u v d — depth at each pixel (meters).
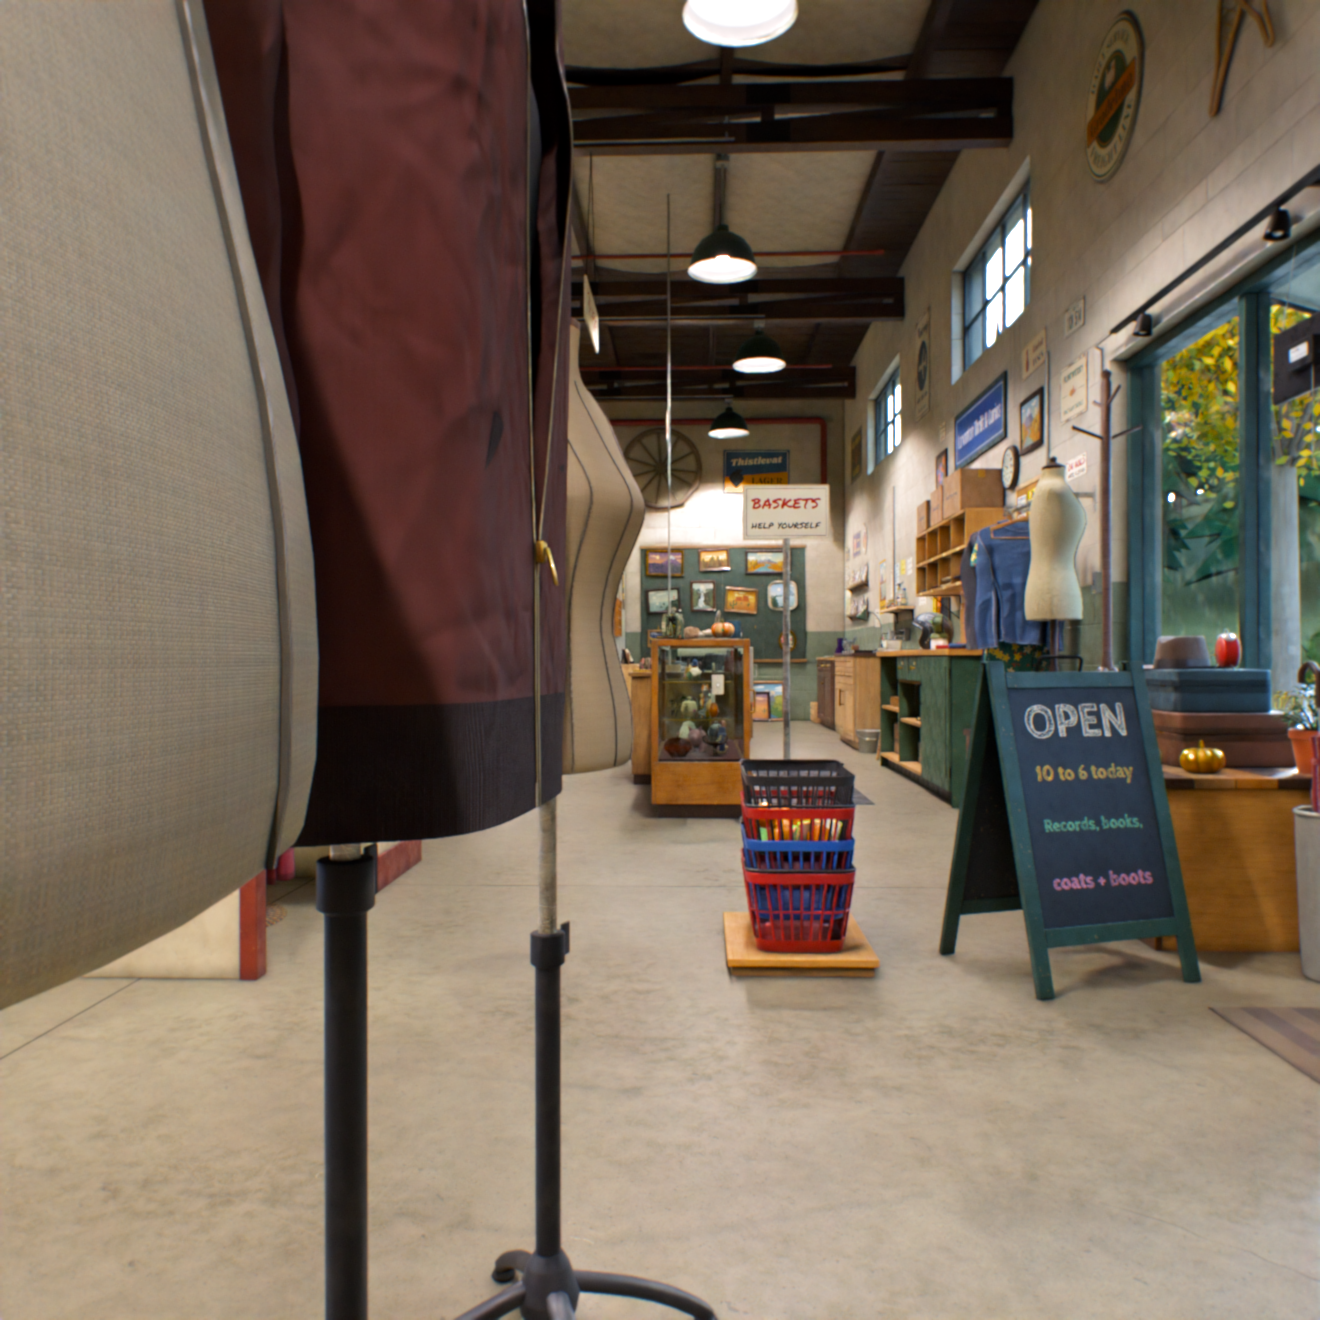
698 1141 1.897
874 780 7.512
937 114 6.949
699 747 6.122
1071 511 4.814
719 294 10.558
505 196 0.693
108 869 0.159
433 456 0.637
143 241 0.180
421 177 0.629
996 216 7.485
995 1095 2.094
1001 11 6.460
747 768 3.320
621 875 4.233
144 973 2.883
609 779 7.615
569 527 1.187
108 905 0.161
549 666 0.819
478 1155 1.846
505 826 5.483
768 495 3.389
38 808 0.143
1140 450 5.242
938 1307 1.410
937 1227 1.609
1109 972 2.911
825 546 14.750
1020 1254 1.535
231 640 0.196
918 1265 1.508
